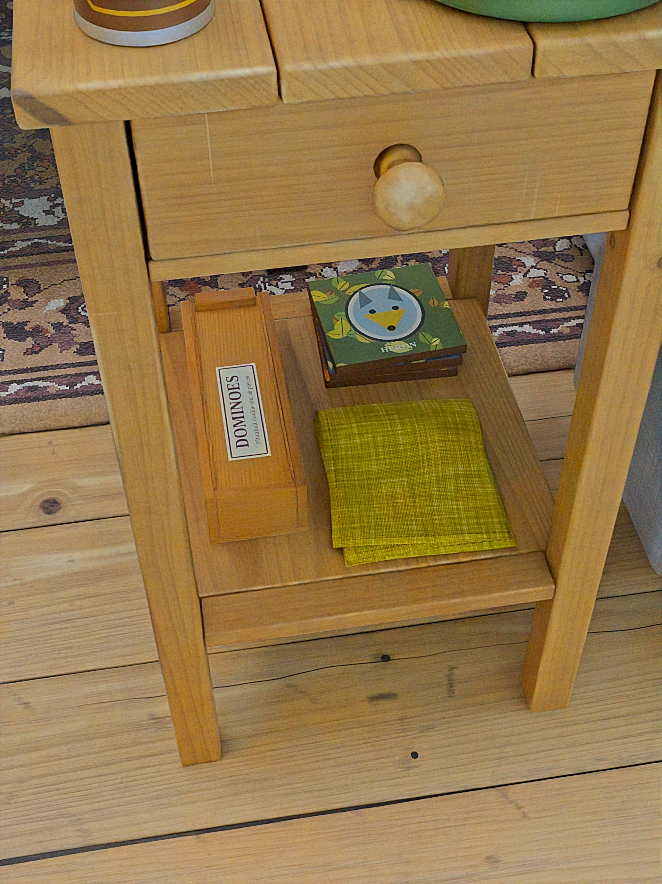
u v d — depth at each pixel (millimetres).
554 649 837
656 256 588
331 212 542
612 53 490
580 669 925
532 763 872
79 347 1164
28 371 1142
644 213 567
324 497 833
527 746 881
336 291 940
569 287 1218
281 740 887
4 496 1048
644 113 530
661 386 797
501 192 549
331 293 938
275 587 784
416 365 900
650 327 623
